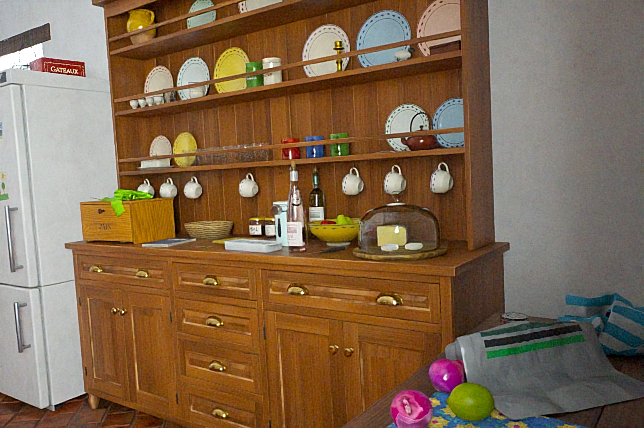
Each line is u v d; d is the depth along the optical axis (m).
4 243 2.904
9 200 2.828
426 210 2.223
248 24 2.521
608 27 1.800
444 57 1.888
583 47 1.848
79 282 2.845
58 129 2.912
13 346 2.952
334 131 2.448
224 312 2.233
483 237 1.974
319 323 1.953
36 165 2.818
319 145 2.325
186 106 2.775
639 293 1.818
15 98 2.732
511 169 2.023
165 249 2.376
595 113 1.845
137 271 2.525
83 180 3.029
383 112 2.296
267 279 2.079
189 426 2.429
